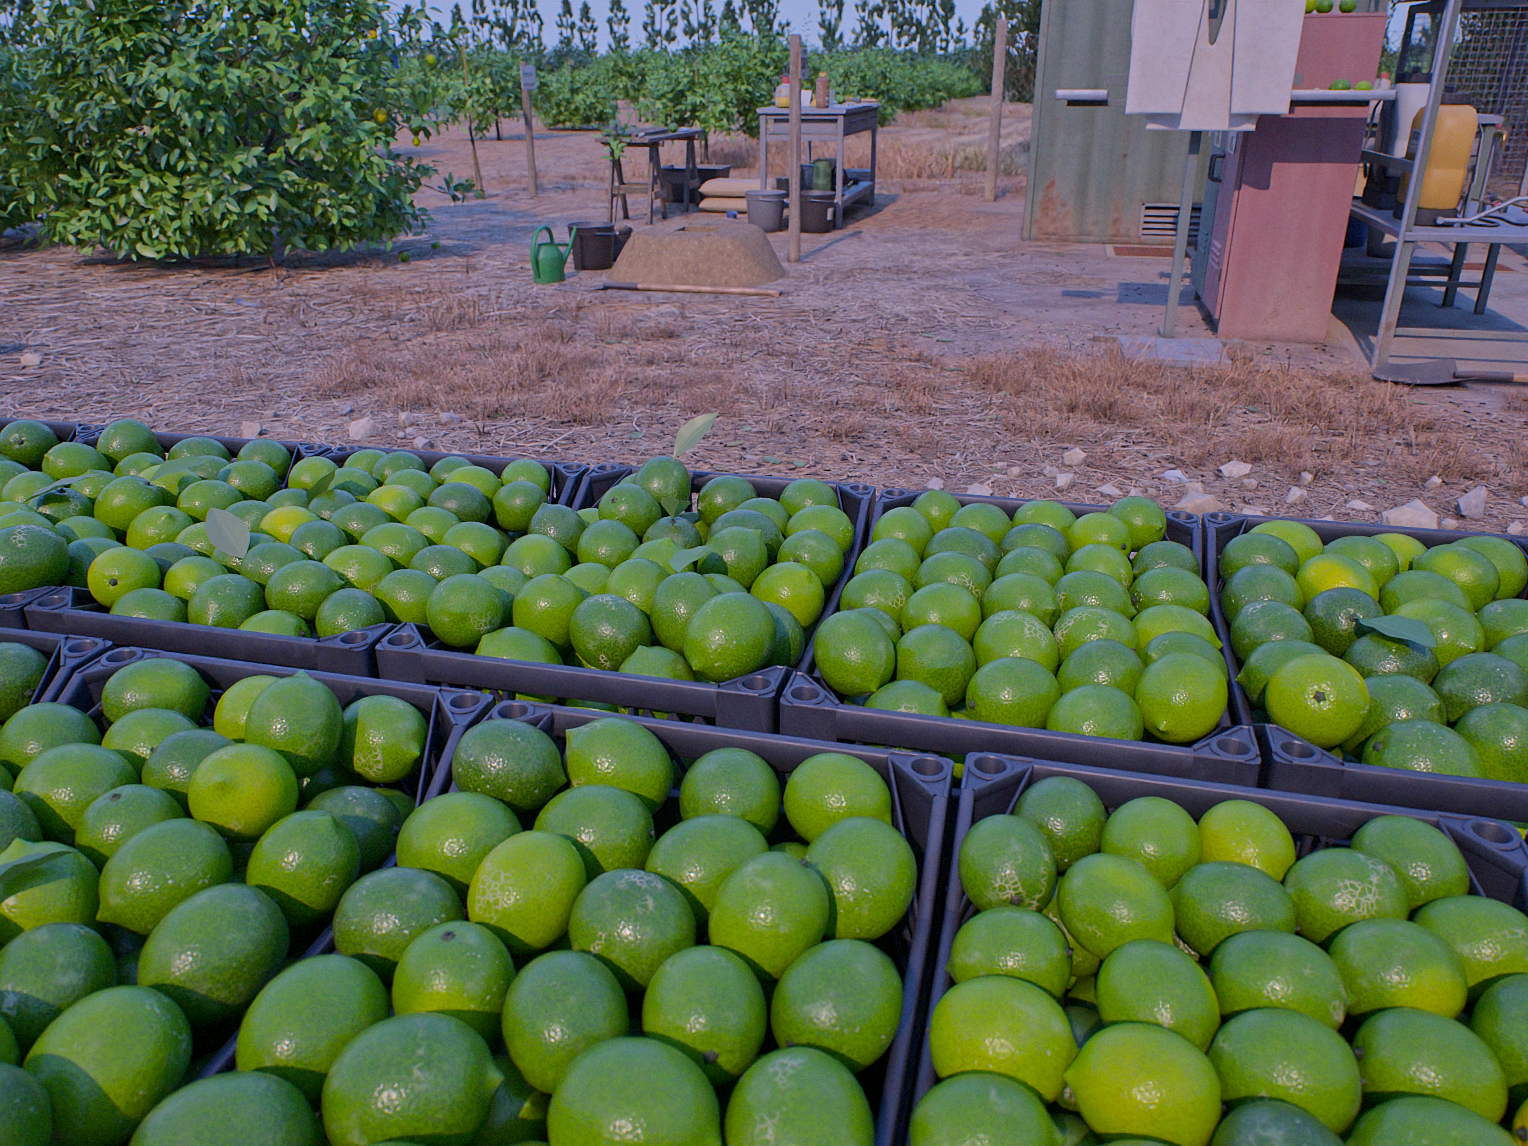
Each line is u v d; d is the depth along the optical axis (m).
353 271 6.529
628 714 0.958
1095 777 0.815
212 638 1.030
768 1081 0.553
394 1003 0.636
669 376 4.310
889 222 8.716
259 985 0.671
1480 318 5.272
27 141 6.365
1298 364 4.454
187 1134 0.521
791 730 0.915
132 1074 0.583
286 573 1.092
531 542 1.187
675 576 1.043
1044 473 3.211
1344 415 3.790
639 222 8.727
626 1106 0.530
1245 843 0.737
